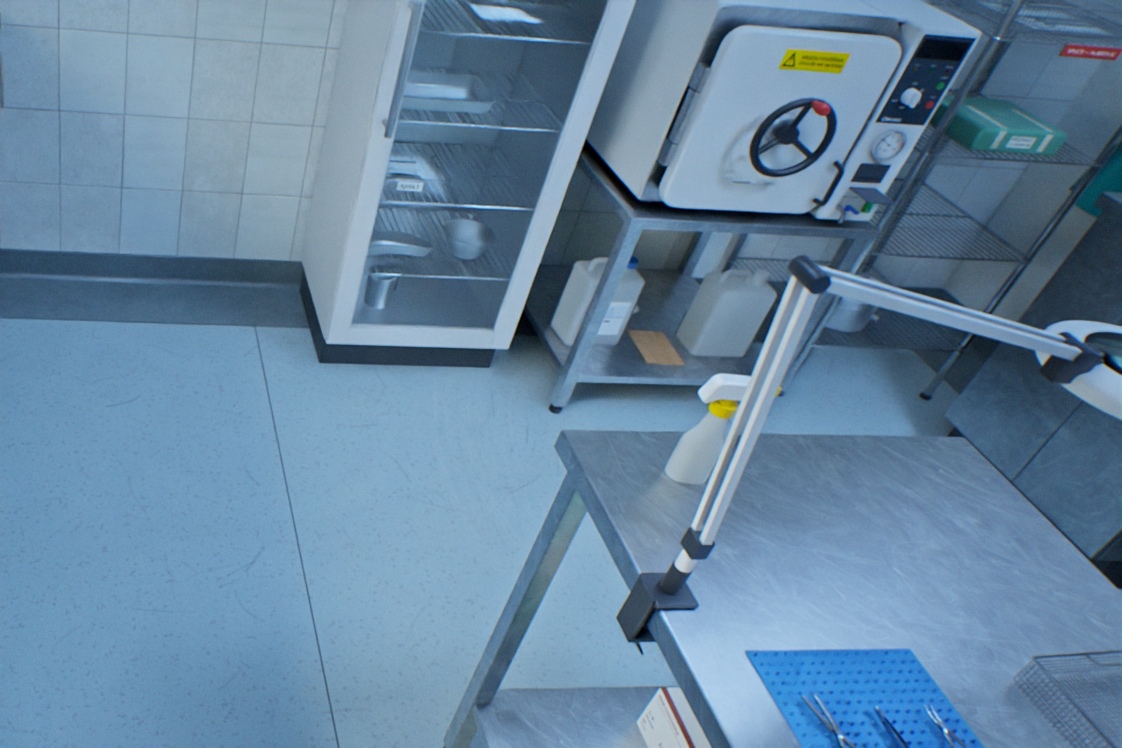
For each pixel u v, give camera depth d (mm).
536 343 3328
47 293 3261
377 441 2840
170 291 3347
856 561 1354
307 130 3069
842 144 2482
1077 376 1059
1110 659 1260
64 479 2588
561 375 2963
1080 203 2980
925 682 1196
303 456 2757
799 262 953
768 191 2555
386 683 2191
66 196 3146
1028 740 1148
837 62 2334
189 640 2227
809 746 1105
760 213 2676
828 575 1327
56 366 2960
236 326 3224
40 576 2327
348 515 2592
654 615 1257
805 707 1148
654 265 3529
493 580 2465
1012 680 1216
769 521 1400
